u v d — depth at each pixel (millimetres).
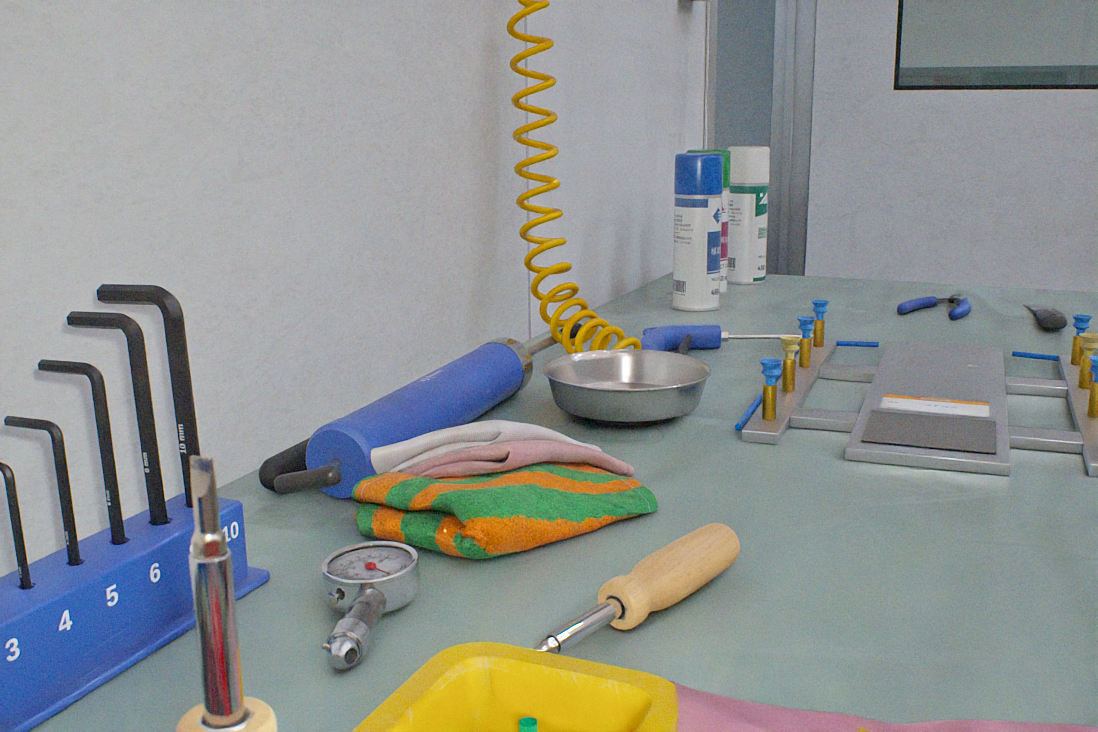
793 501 759
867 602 604
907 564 653
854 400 1014
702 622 583
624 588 566
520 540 662
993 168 2728
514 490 682
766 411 916
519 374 1009
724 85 3338
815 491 778
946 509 740
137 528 585
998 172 2726
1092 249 2697
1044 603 599
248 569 643
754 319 1397
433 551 680
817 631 571
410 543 680
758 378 1098
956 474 809
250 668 539
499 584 632
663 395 907
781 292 1594
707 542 616
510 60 1155
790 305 1491
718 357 1191
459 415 890
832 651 550
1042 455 850
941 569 645
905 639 561
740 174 1629
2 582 518
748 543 687
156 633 565
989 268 2784
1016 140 2696
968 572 640
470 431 734
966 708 496
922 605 599
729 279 1676
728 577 638
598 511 706
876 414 926
